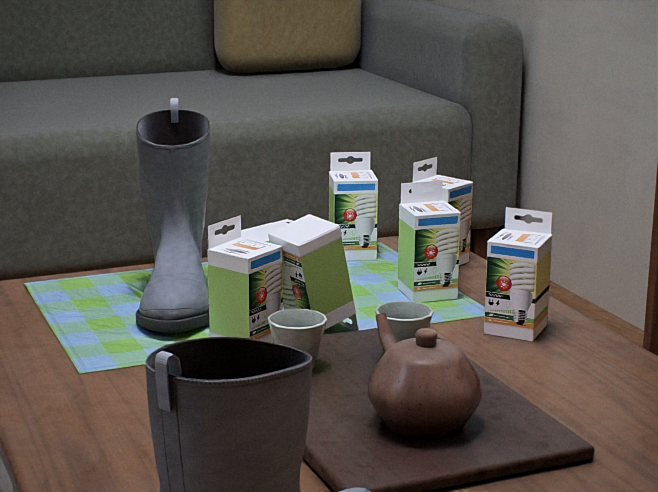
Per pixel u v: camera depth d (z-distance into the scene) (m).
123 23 3.184
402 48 3.130
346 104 2.853
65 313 1.642
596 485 1.202
